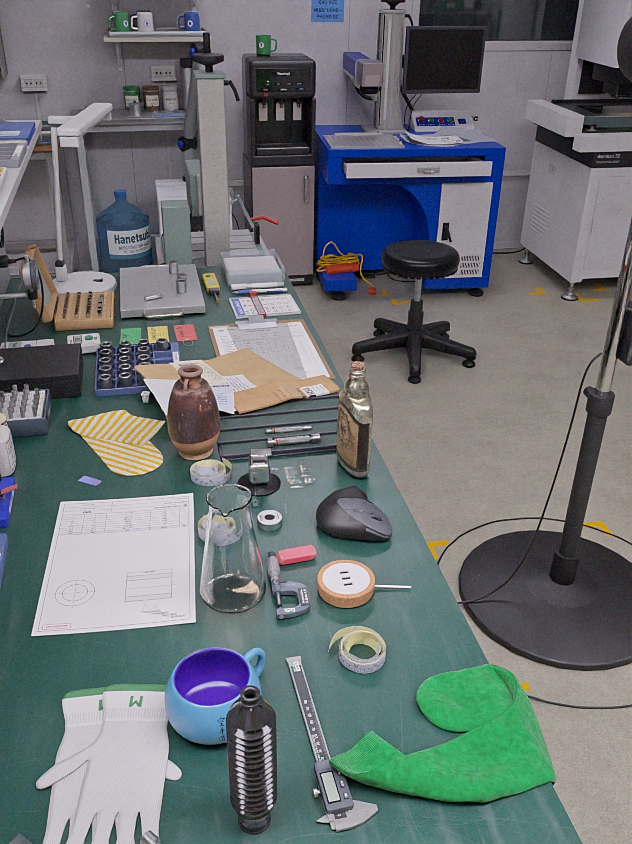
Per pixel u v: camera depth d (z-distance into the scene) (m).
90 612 1.096
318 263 4.328
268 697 0.977
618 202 4.047
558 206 4.287
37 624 1.073
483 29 3.985
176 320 1.955
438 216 4.044
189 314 1.988
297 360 1.768
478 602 2.247
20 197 4.290
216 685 0.983
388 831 0.831
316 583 1.154
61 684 0.990
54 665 1.016
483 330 3.924
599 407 1.975
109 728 0.929
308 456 1.441
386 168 3.779
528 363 3.617
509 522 2.608
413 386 3.410
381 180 3.919
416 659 1.033
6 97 4.045
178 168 4.381
